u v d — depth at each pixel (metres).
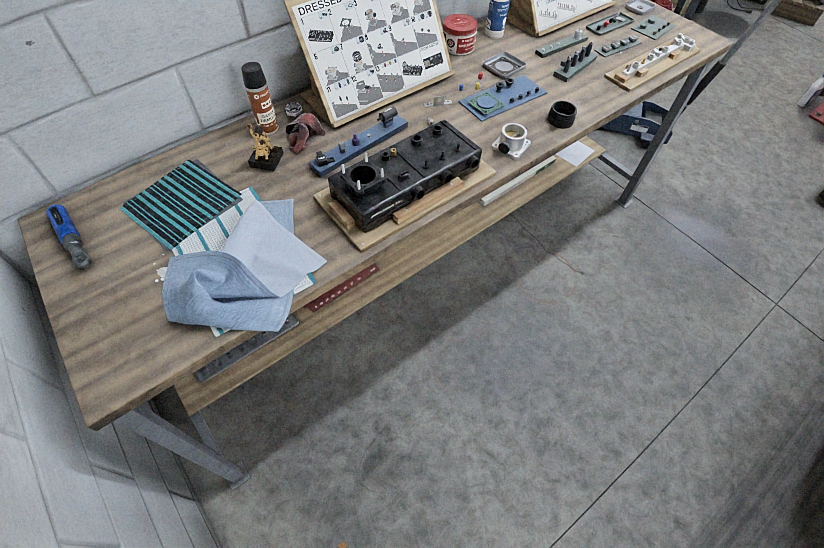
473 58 1.469
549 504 1.527
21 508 0.665
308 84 1.378
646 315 1.942
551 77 1.416
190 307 0.886
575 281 2.036
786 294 2.008
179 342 0.898
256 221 1.044
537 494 1.545
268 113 1.198
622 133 2.614
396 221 1.053
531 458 1.612
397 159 1.078
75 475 0.872
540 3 1.506
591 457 1.614
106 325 0.916
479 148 1.104
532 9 1.497
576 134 1.266
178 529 1.192
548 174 2.148
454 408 1.712
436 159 1.080
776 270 2.082
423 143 1.111
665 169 2.451
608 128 2.580
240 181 1.147
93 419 0.808
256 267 0.989
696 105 2.784
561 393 1.747
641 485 1.560
